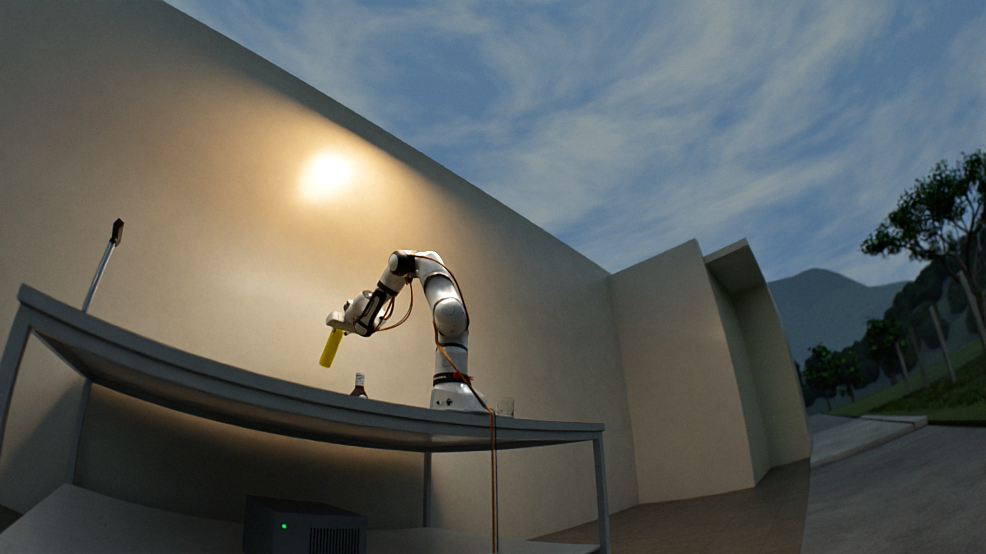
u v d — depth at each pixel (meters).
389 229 2.824
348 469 1.823
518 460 2.685
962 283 2.430
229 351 1.684
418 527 1.902
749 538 1.293
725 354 3.642
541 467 2.812
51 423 0.916
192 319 1.613
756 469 3.006
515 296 3.557
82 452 0.968
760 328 4.726
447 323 1.252
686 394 3.783
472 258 3.355
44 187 1.227
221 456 1.418
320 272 2.270
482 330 3.054
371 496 1.826
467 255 3.325
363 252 2.568
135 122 1.716
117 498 0.984
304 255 2.238
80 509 0.640
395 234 2.845
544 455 2.899
